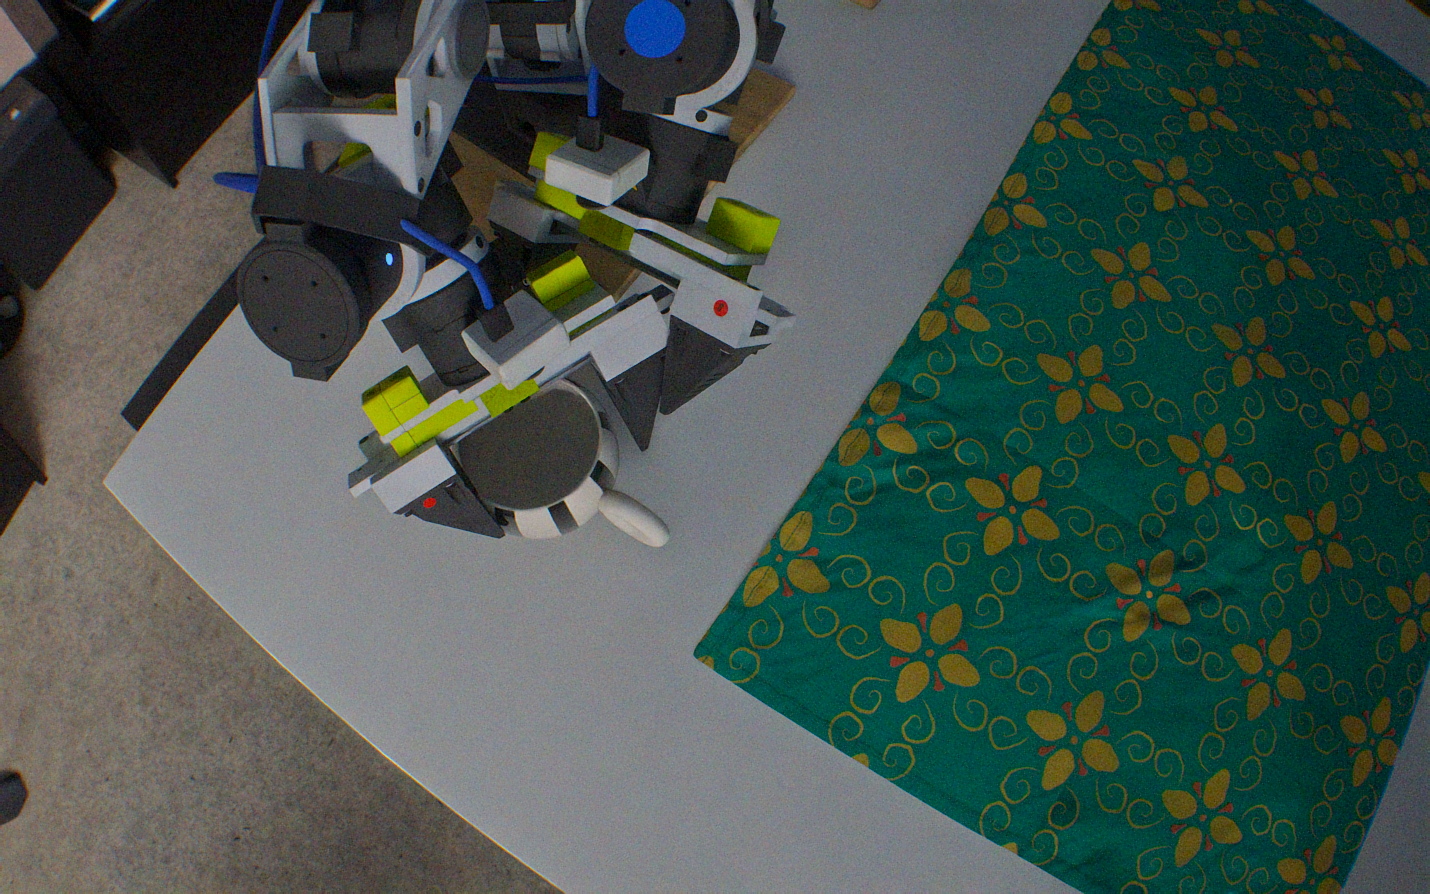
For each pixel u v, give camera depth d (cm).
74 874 118.7
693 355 47.9
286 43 35.3
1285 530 57.9
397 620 57.4
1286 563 57.0
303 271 34.5
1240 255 66.3
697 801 53.1
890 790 53.0
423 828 124.1
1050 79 73.0
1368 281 65.5
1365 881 48.2
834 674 55.7
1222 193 68.6
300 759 127.7
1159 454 60.3
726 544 58.9
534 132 68.9
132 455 62.1
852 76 73.0
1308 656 54.5
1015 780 52.8
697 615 57.3
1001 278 65.5
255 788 125.8
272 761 127.4
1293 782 51.4
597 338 48.3
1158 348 63.3
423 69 34.8
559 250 53.4
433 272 42.9
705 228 48.2
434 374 49.5
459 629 57.2
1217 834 50.6
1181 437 60.7
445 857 122.5
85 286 161.1
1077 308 64.5
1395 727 52.0
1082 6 76.8
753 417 62.0
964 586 57.4
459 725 55.0
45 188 149.3
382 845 123.0
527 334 40.5
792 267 66.2
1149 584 57.0
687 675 56.0
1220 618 55.9
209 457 61.9
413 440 47.5
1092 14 76.4
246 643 134.3
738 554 58.7
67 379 153.1
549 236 52.0
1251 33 76.4
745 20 40.1
